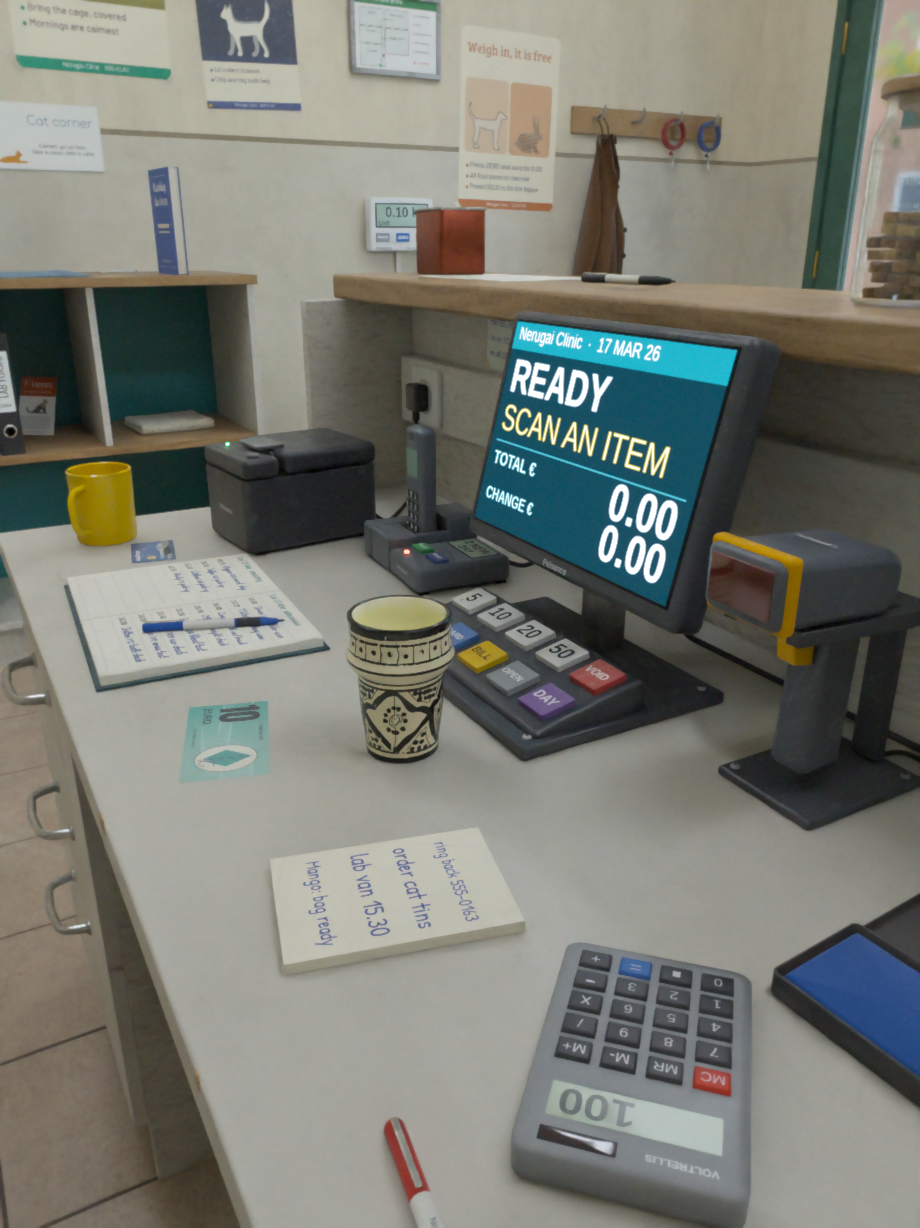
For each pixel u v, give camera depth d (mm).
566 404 870
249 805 687
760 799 692
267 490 1201
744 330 756
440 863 610
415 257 3364
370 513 1299
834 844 644
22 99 2659
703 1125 418
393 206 3218
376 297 1328
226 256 3055
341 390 1474
